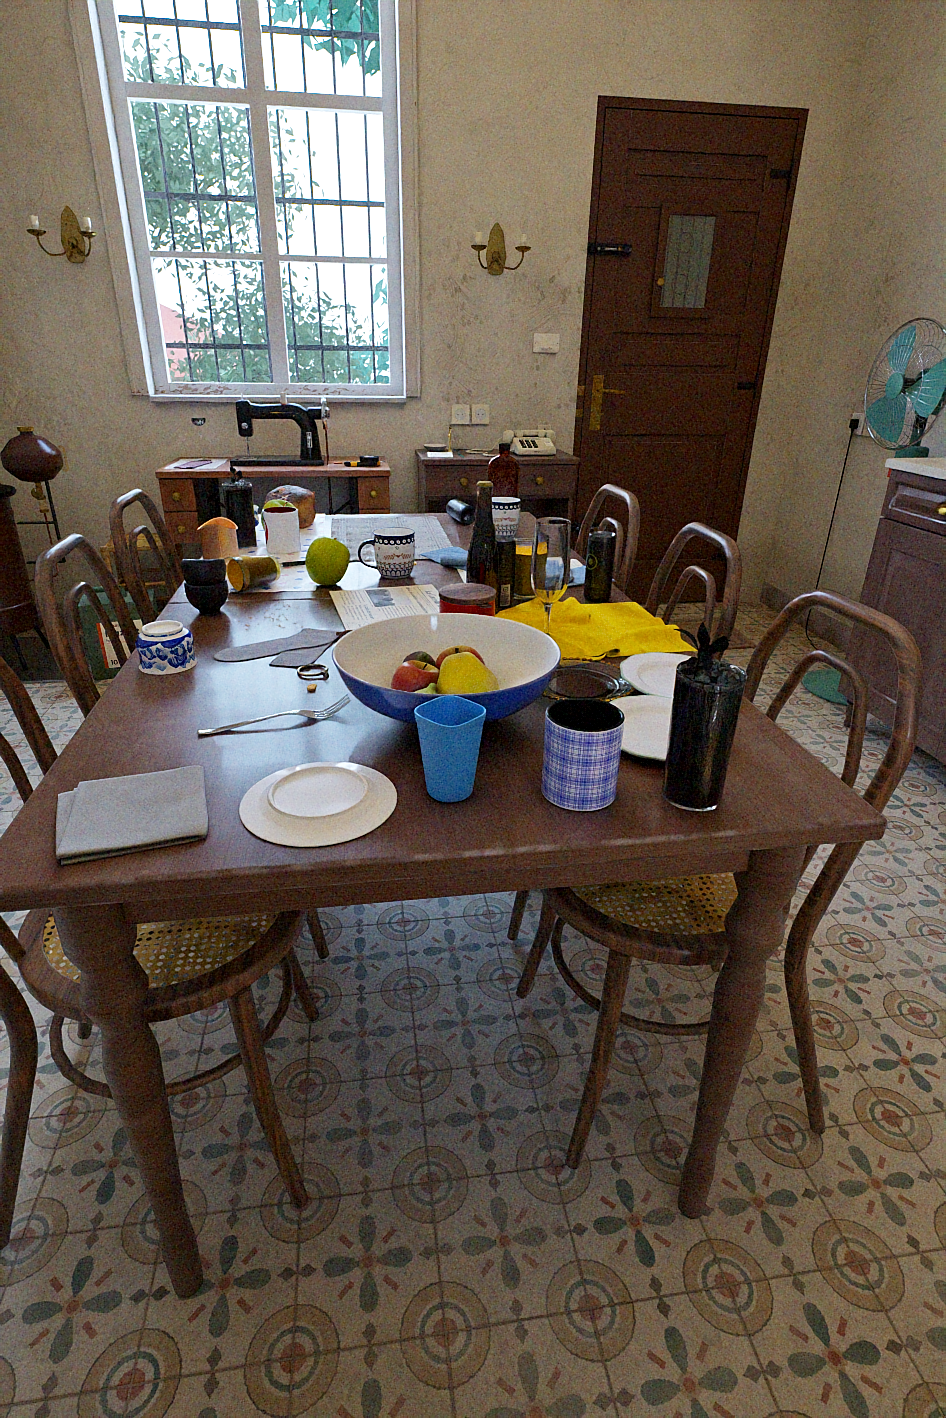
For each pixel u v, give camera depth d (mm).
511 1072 1365
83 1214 1131
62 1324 1003
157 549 1937
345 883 708
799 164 3193
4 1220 1054
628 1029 1456
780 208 3256
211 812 770
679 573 3916
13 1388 941
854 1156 1229
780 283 3381
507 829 749
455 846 722
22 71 2702
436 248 3126
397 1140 1244
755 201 3230
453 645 1069
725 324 3426
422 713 782
